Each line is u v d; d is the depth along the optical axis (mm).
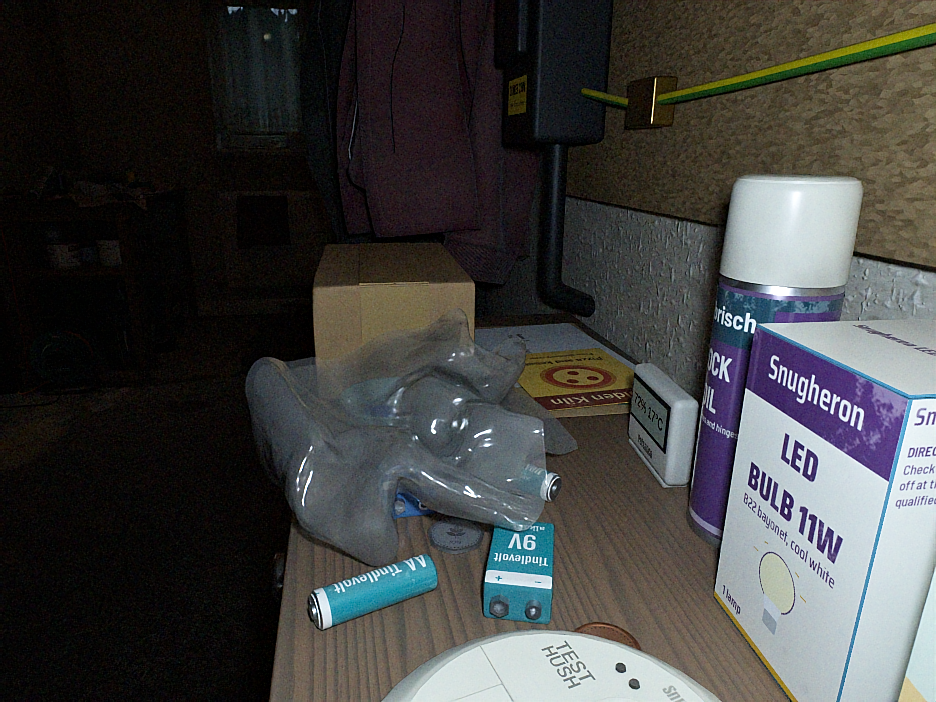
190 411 2548
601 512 314
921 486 164
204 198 3796
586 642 183
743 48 354
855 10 277
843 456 178
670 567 273
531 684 169
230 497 1922
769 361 212
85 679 1261
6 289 2731
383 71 682
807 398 193
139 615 1435
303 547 285
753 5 344
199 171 3746
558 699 164
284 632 235
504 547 257
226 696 1224
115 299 3694
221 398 2683
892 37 247
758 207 244
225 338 3524
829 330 211
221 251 3907
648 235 513
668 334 490
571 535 295
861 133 278
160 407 2586
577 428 409
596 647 181
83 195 2740
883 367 175
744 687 212
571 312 697
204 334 3595
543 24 503
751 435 224
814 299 244
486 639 186
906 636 180
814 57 287
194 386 2816
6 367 2697
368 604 238
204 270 3921
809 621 196
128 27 3460
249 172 3801
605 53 519
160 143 3661
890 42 248
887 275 289
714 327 276
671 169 438
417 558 254
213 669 1287
